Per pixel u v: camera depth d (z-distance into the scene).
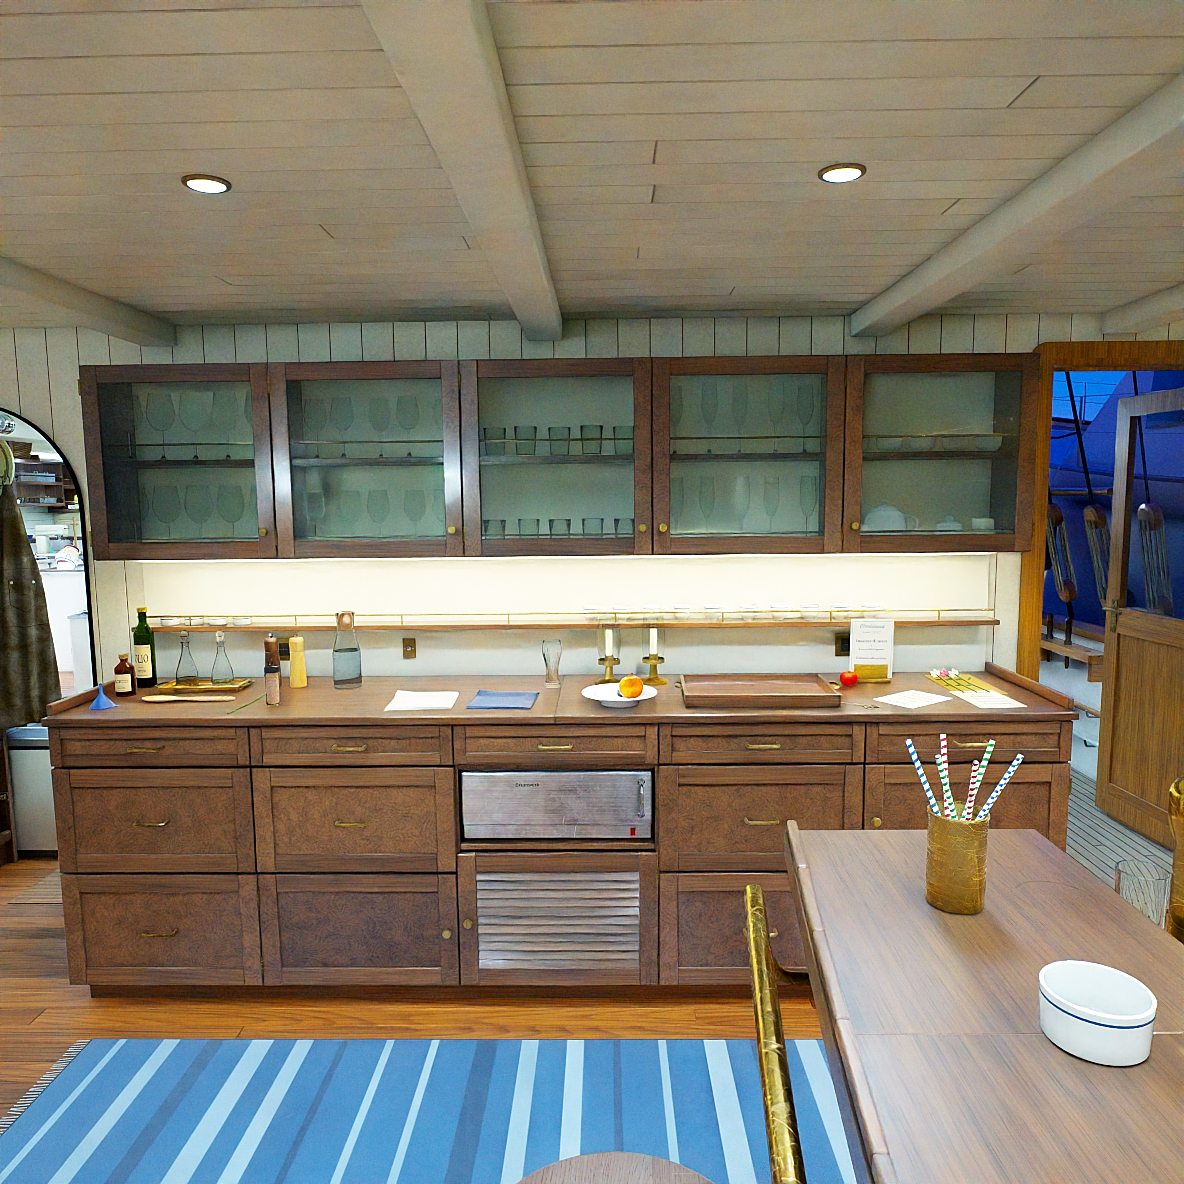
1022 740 2.499
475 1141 2.076
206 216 1.827
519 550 2.743
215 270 2.258
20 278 2.169
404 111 1.341
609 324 2.942
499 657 3.069
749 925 1.070
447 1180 1.957
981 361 2.655
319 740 2.531
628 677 2.626
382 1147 2.059
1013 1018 0.773
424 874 2.567
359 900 2.585
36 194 1.682
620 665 3.066
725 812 2.537
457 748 2.520
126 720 2.515
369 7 0.932
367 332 2.957
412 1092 2.250
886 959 0.874
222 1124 2.140
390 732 2.518
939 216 1.879
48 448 4.394
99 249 2.056
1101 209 1.626
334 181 1.634
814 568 3.016
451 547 2.744
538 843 2.578
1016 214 1.743
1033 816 2.524
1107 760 4.099
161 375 2.697
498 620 3.042
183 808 2.561
